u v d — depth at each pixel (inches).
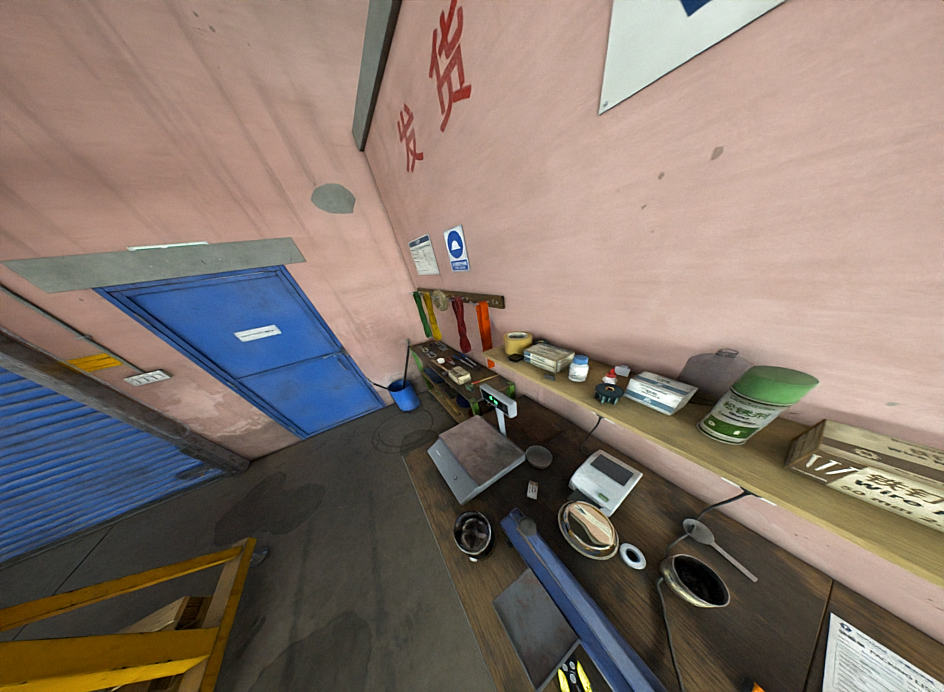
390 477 64.30
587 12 14.50
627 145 16.12
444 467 33.38
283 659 35.78
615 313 23.21
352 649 35.69
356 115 46.04
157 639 29.64
